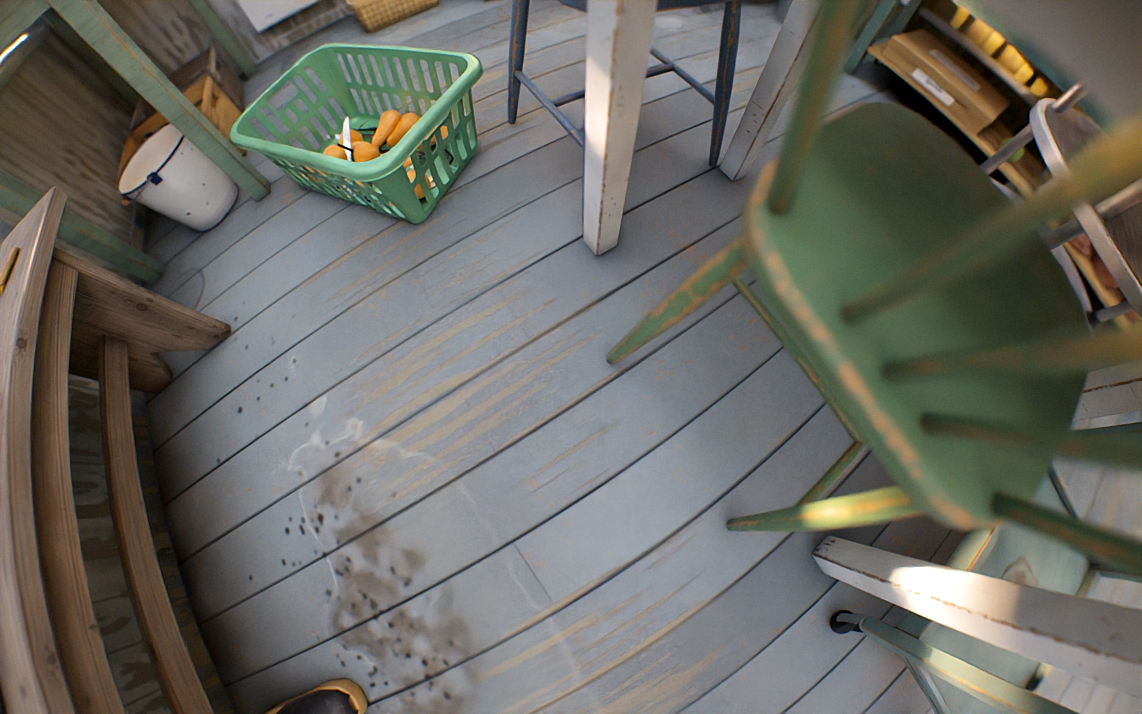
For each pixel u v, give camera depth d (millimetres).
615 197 572
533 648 492
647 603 517
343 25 1161
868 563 406
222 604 486
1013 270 221
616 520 566
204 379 647
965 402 184
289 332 684
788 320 223
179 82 883
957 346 198
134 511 368
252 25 985
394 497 577
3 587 118
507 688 466
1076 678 342
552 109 646
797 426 611
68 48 558
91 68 665
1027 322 204
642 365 655
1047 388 184
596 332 677
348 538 549
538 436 615
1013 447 110
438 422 623
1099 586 413
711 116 884
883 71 1038
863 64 1043
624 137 450
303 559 531
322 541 545
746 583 521
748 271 719
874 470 575
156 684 319
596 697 461
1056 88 594
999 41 667
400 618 504
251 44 1040
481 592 525
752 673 464
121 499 355
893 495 250
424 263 733
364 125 894
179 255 772
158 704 299
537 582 532
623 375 650
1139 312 231
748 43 1039
